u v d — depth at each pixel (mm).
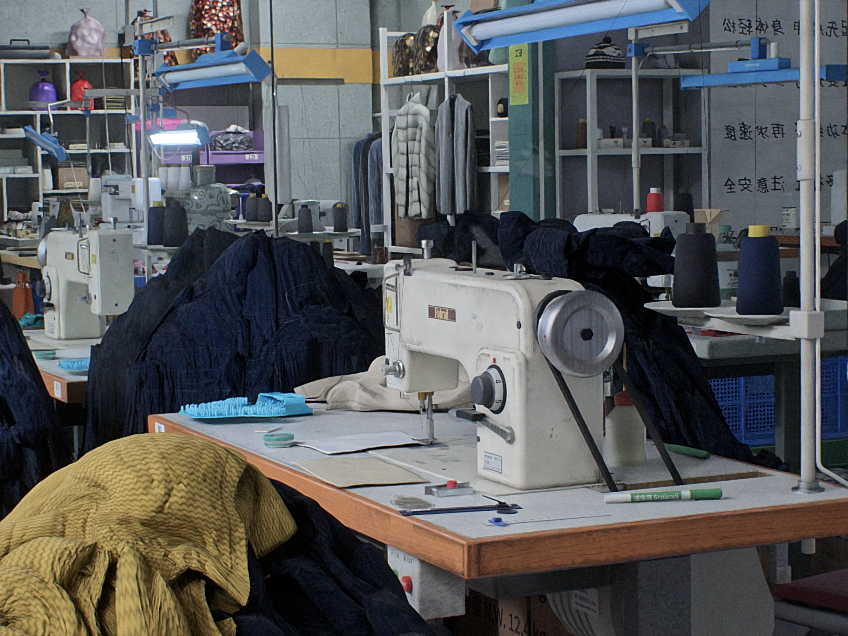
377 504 2266
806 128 2254
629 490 2382
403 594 1945
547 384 2324
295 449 2713
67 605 1670
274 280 3271
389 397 3084
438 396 3059
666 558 2270
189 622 1695
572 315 2254
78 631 1655
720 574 2399
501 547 2051
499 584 2338
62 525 1752
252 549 1796
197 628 1689
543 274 2366
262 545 1823
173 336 3237
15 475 2951
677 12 2490
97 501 1777
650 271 3451
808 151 2255
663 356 3401
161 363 3217
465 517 2172
